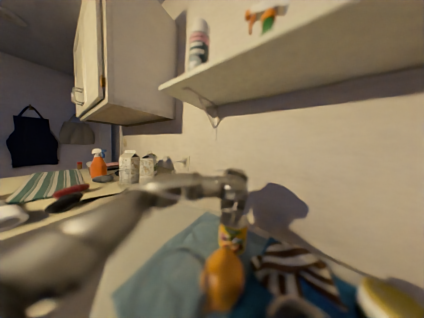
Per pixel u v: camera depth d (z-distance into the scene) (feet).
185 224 1.177
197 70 0.820
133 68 1.455
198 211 1.410
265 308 0.585
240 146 1.383
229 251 0.745
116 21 1.268
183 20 1.876
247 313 0.565
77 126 5.084
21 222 0.979
